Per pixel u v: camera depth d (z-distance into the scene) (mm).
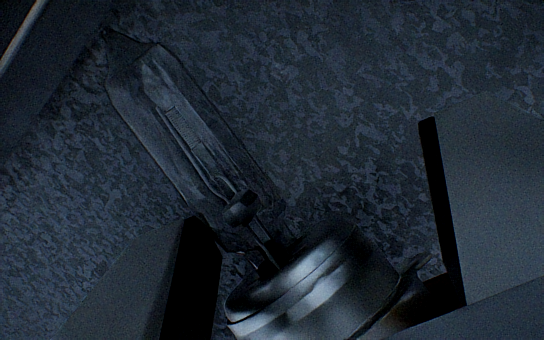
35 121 268
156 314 123
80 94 257
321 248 130
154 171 262
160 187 264
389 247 247
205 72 239
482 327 59
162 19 235
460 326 60
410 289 131
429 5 208
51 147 271
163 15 234
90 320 127
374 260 132
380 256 134
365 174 237
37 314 314
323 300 128
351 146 235
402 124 226
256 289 130
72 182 276
